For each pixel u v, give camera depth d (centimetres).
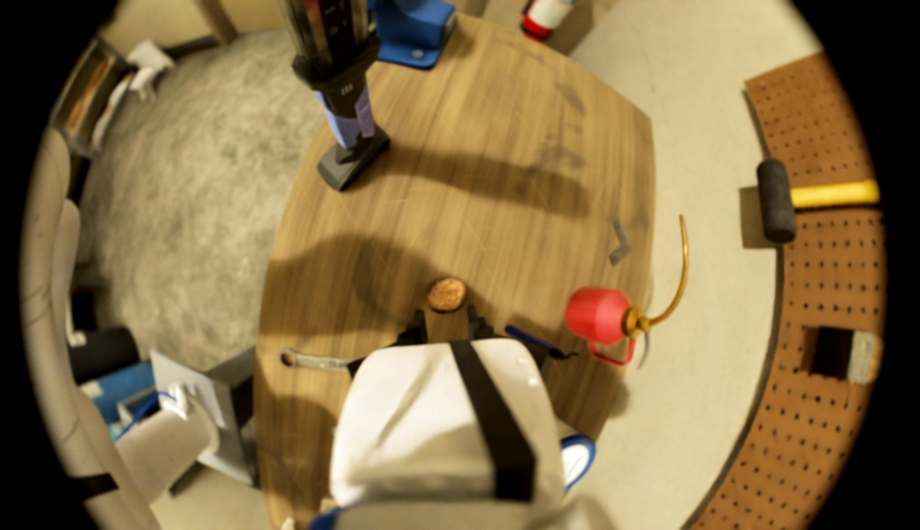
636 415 33.3
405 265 31.1
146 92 60.6
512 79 33.8
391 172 30.5
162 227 84.5
